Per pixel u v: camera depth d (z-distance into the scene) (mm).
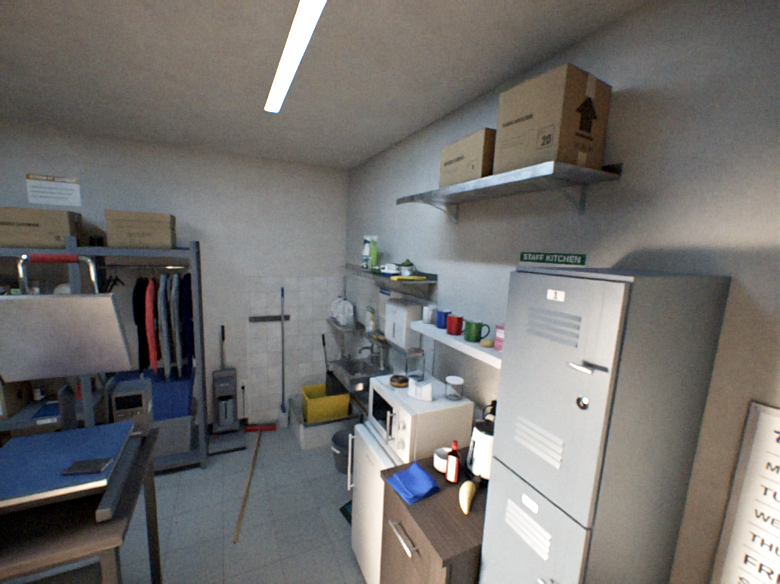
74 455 1174
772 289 796
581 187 1202
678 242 957
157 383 2570
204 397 3154
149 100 1877
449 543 1084
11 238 2151
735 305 855
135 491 1252
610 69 1107
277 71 1493
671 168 967
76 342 1236
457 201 1732
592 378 737
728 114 855
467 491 1257
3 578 982
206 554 1984
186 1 1085
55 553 997
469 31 1177
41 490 1011
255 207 3082
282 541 2090
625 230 1082
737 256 848
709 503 914
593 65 1157
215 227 2971
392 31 1194
